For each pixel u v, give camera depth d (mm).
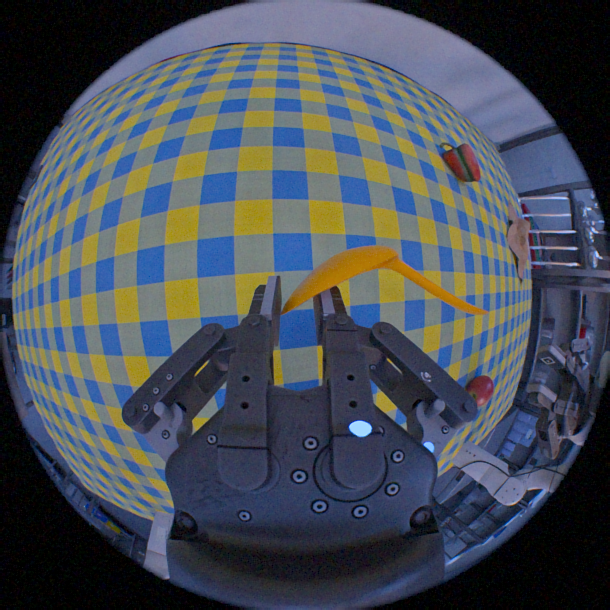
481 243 303
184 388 60
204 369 84
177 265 185
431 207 259
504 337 365
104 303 159
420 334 265
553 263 425
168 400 53
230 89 165
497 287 331
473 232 293
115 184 144
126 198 155
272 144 196
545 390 58
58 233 109
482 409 371
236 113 177
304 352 225
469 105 243
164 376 57
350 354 64
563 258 664
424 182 254
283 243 211
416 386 63
